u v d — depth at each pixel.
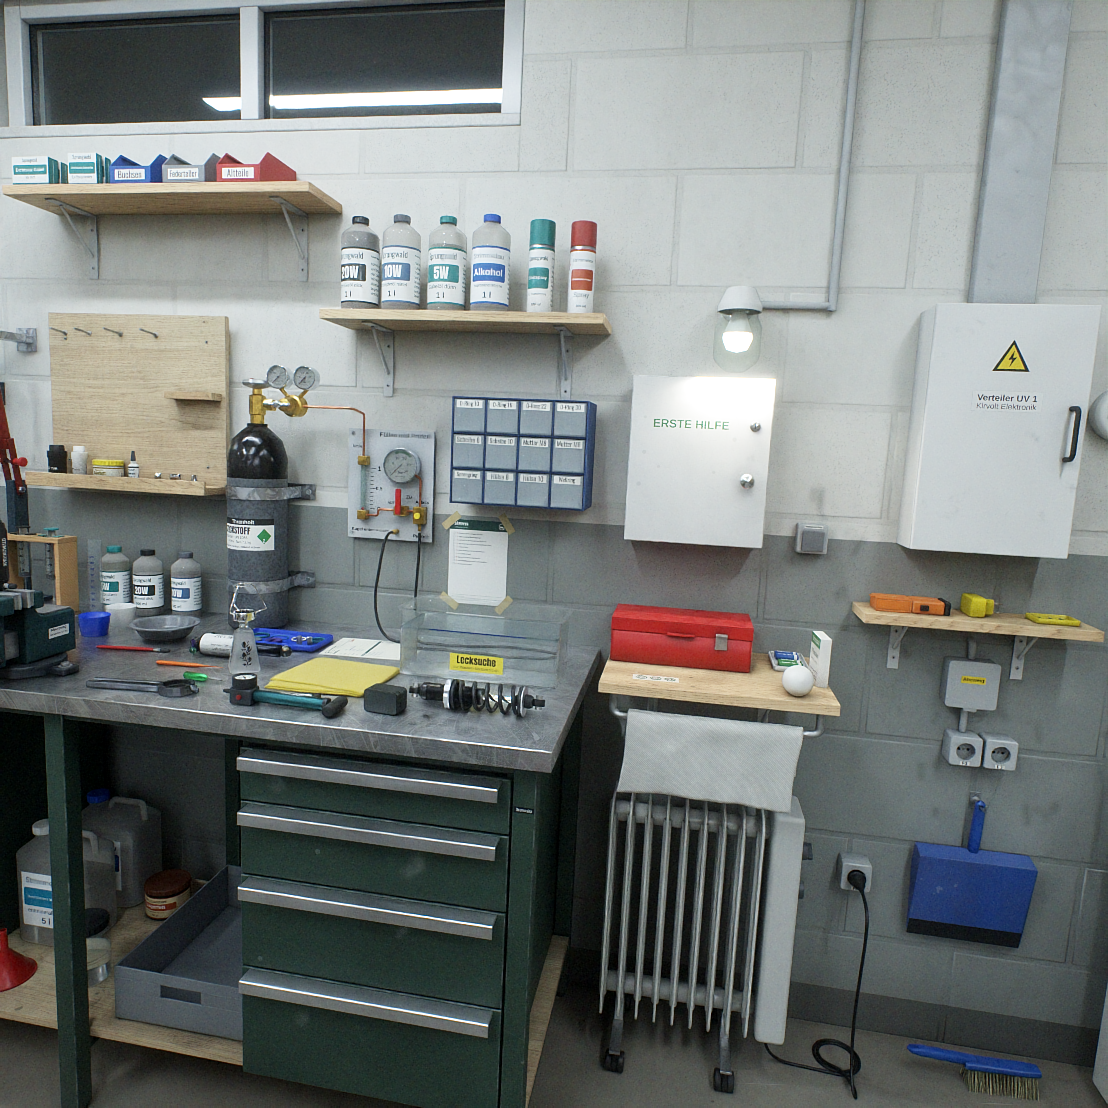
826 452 1.749
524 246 1.810
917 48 1.617
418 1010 1.357
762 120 1.686
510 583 1.918
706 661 1.665
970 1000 1.847
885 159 1.653
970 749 1.741
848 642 1.792
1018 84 1.558
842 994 1.900
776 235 1.710
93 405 2.015
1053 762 1.746
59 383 2.025
